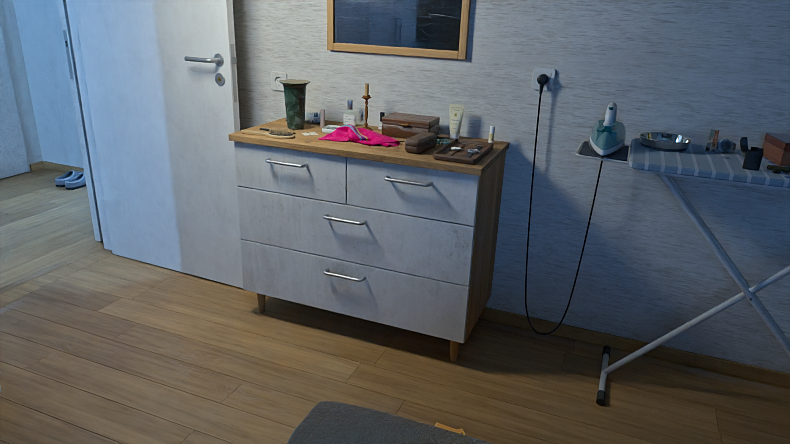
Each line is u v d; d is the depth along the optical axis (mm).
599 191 2227
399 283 2186
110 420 1891
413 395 2066
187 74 2491
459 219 2010
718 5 1895
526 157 2291
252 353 2273
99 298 2635
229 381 2104
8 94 4138
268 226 2336
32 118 4355
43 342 2293
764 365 2201
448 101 2339
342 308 2326
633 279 2285
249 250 2413
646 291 2281
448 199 2001
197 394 2029
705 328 2240
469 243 2024
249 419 1919
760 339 2176
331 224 2217
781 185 1618
